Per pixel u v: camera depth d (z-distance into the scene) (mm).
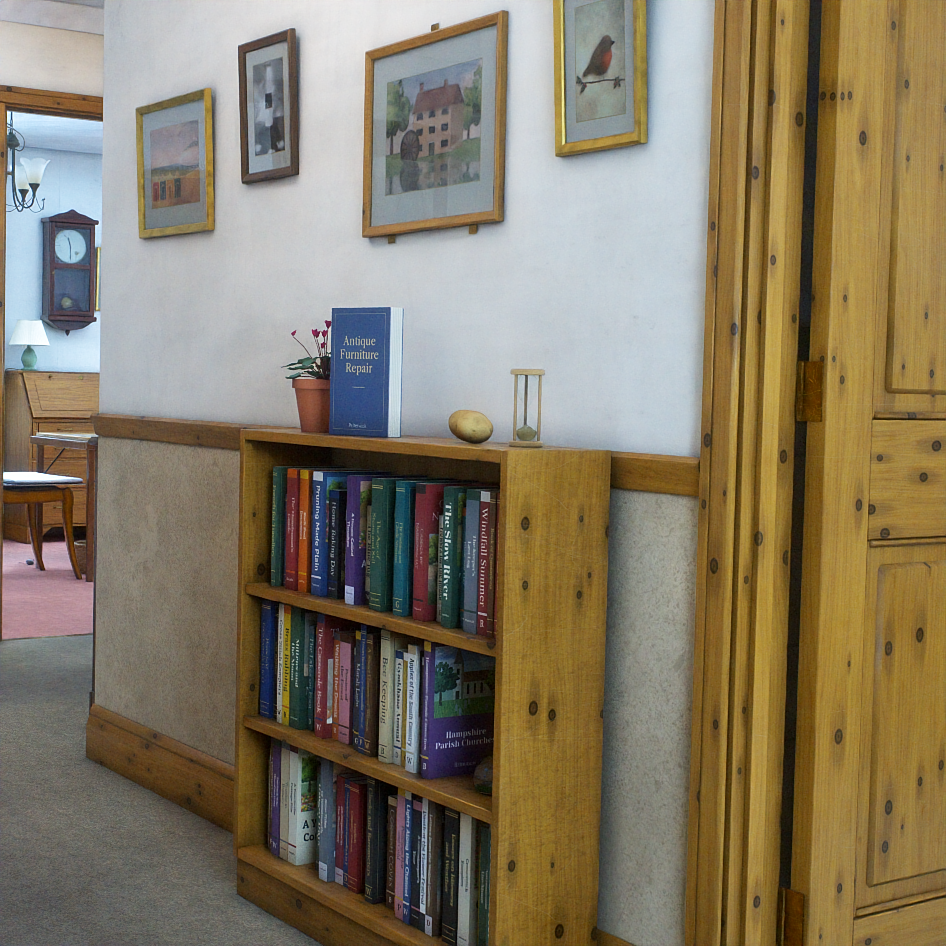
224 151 3849
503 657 2582
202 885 3414
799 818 2532
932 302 2613
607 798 2725
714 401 2487
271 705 3303
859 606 2546
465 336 3051
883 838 2618
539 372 2703
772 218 2451
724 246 2466
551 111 2833
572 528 2642
